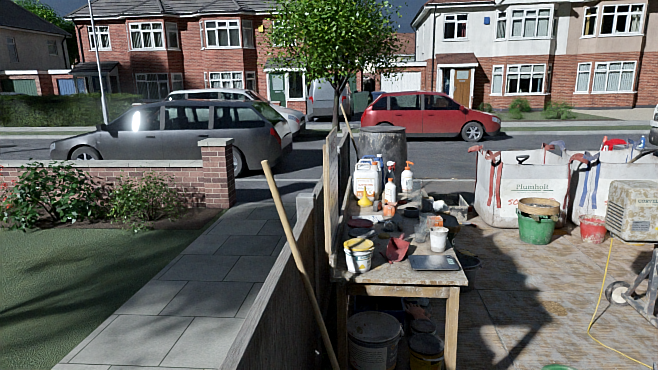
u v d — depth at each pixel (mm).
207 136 8200
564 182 4946
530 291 3657
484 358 2801
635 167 4812
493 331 3094
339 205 4378
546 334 3049
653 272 2963
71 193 5496
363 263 2051
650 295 3000
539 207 4502
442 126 12275
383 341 2205
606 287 3705
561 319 3232
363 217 2880
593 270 4029
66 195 5423
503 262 4234
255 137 8141
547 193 4998
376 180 3240
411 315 2779
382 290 2069
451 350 2091
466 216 5448
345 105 18177
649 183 2854
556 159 5377
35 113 18785
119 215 5691
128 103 18347
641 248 4515
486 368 2705
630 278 3861
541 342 2959
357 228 2293
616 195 2898
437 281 1977
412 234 2564
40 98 18752
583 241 4730
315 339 2646
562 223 5073
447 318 2079
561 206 5005
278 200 1683
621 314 3289
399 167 4774
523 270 4053
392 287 2061
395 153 4717
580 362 2750
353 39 12406
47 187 6222
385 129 4773
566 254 4396
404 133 4801
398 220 2711
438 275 2026
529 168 4957
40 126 18882
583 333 3055
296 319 1977
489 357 2810
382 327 2314
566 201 5020
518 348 2898
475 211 5856
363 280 2011
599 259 4265
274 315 1552
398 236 2536
